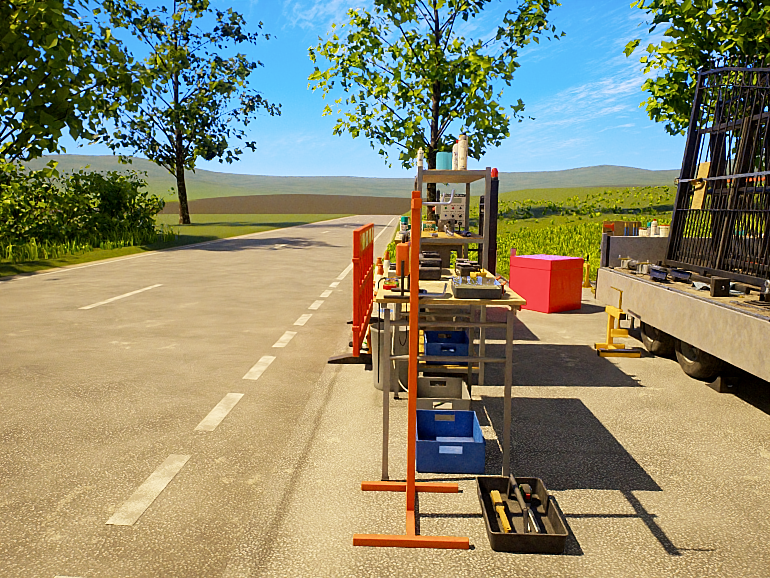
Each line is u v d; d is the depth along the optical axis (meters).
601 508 2.302
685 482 2.529
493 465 2.676
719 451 2.859
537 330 5.647
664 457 2.782
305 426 3.124
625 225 9.303
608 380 4.024
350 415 3.295
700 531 2.145
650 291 4.506
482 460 2.570
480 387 3.835
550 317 6.329
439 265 3.150
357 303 4.134
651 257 5.735
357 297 4.128
